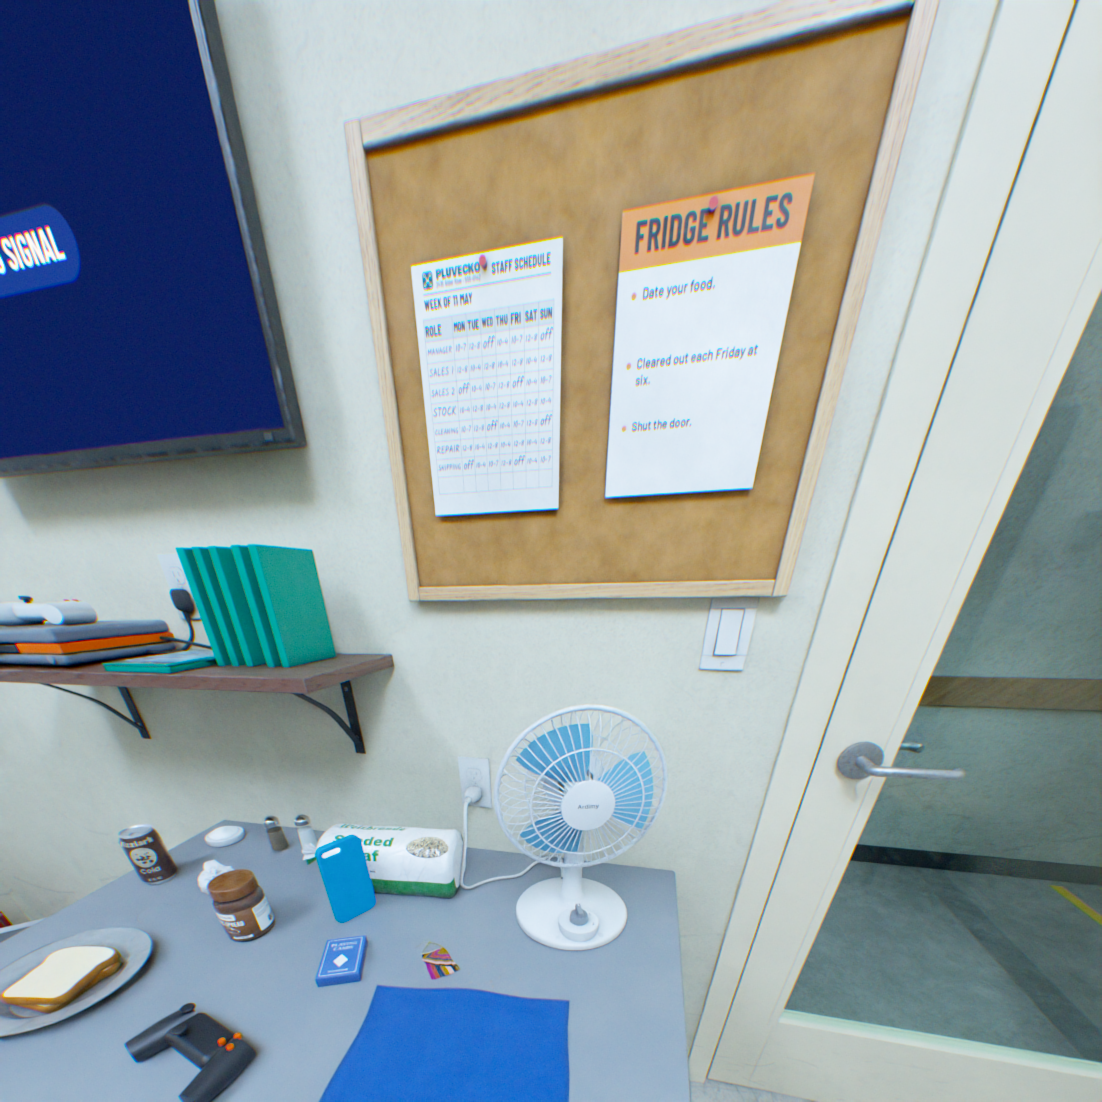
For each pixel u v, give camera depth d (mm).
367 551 786
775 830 858
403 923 830
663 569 683
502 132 507
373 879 875
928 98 445
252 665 750
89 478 836
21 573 978
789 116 459
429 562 756
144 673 714
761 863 901
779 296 515
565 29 473
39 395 706
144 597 937
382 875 864
